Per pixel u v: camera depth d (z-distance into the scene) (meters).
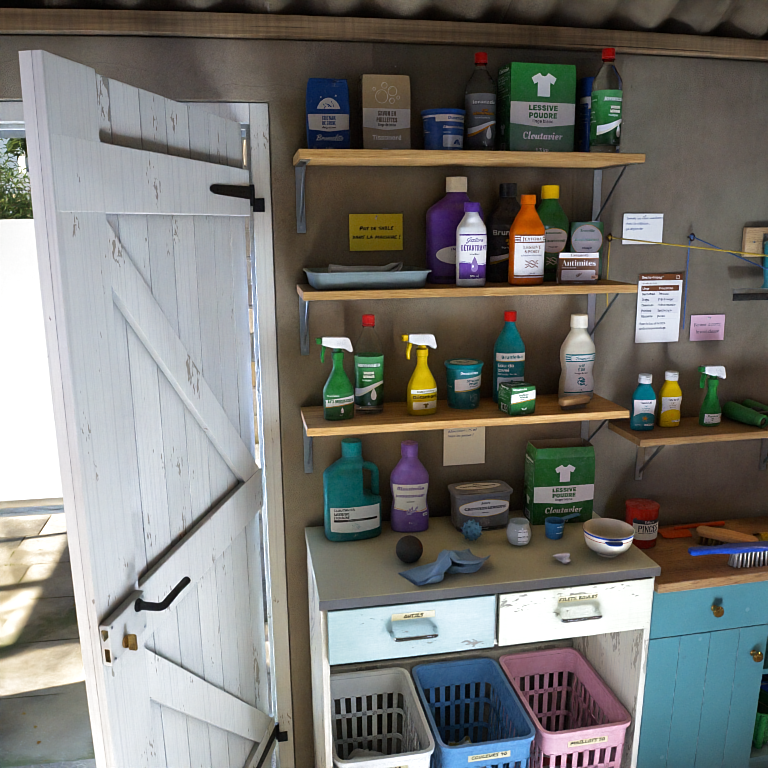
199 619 1.758
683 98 2.118
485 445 2.241
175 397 1.595
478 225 1.883
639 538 2.239
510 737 2.162
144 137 1.419
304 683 2.305
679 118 2.129
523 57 2.012
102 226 1.250
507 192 2.002
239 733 1.995
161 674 1.519
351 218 2.018
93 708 1.313
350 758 2.218
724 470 2.416
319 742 2.074
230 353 1.907
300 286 1.963
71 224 1.159
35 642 3.148
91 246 1.218
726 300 2.283
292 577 2.220
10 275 2.552
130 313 1.357
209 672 1.821
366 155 1.766
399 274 1.857
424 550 2.026
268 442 2.123
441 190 2.050
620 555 1.981
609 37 2.019
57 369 1.175
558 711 2.422
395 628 1.808
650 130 2.121
